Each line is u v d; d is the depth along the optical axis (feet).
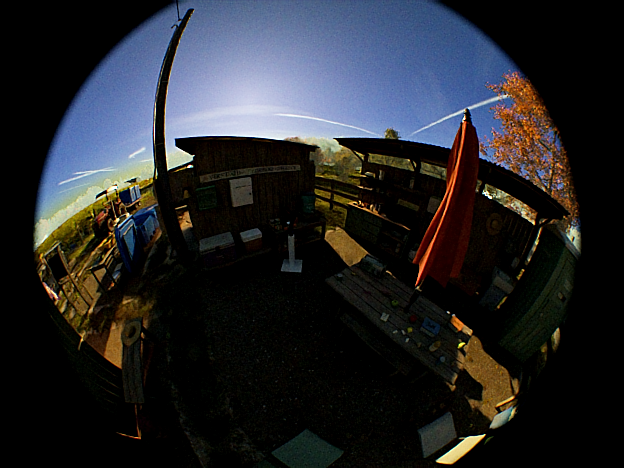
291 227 8.896
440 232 2.710
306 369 4.676
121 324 3.805
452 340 2.917
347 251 11.936
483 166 3.940
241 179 7.748
